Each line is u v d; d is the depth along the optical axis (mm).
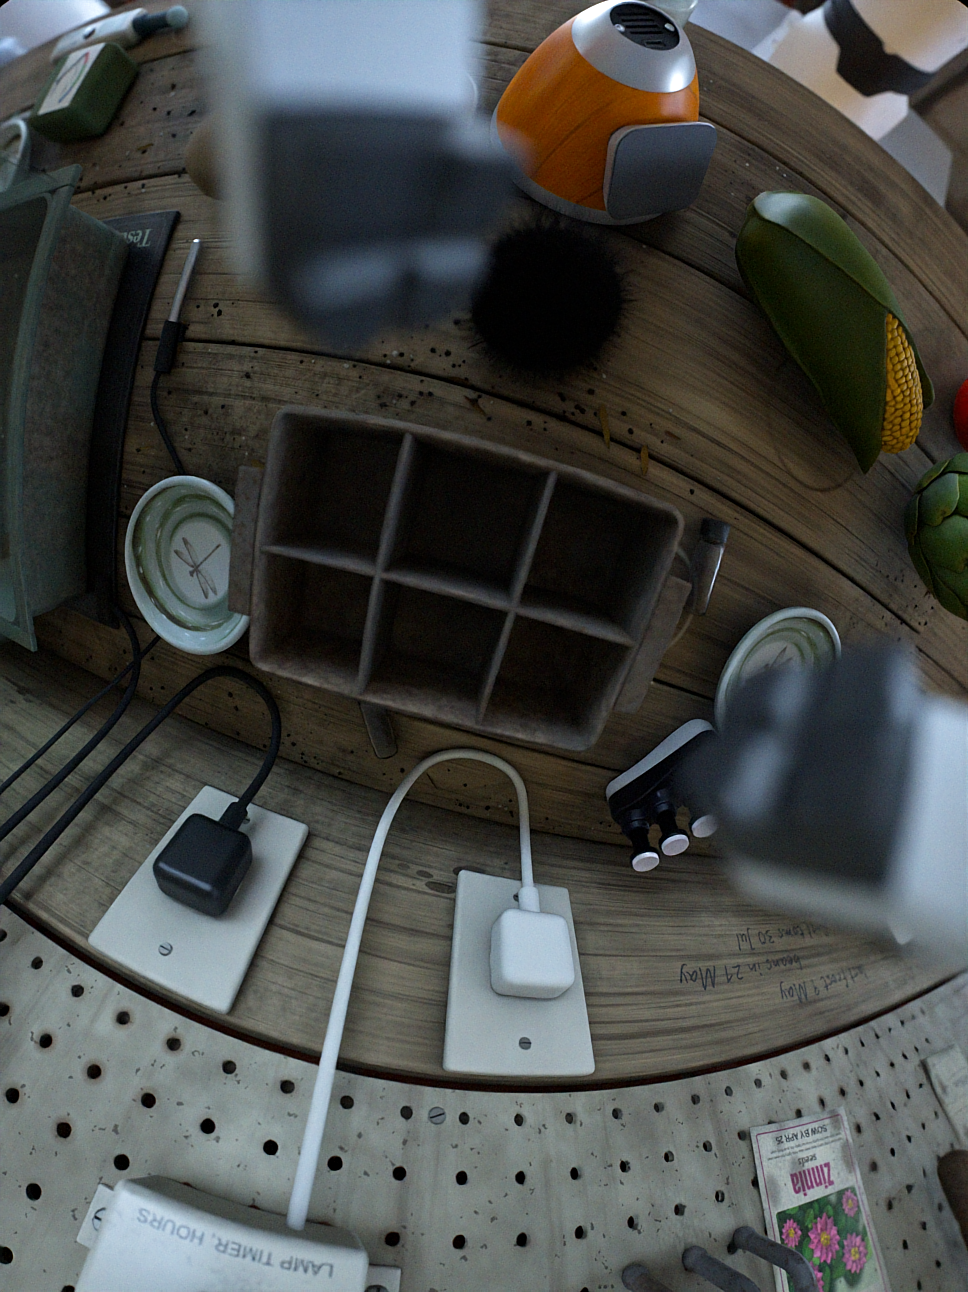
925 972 171
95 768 166
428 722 229
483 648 206
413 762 239
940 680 245
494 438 168
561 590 193
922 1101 79
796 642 194
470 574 175
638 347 147
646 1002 157
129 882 121
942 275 95
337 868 189
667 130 63
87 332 115
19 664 191
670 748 219
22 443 104
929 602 187
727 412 156
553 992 138
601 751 234
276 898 153
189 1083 76
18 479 109
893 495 162
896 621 195
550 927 161
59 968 83
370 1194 64
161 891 126
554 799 250
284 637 181
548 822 259
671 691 218
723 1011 153
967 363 116
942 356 119
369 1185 67
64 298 91
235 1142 65
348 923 162
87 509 171
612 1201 70
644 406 159
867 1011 145
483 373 156
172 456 163
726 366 147
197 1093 74
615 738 230
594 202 104
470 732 234
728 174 100
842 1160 65
